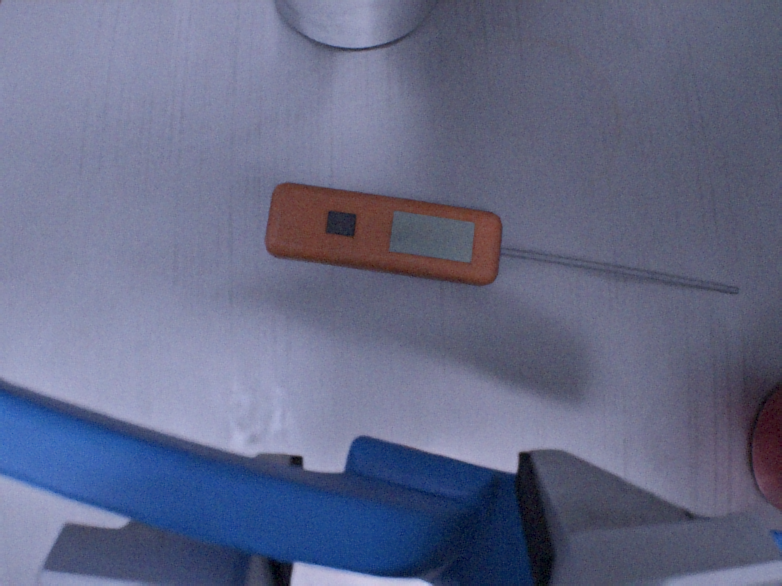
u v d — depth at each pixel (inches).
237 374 10.95
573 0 12.02
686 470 11.21
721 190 11.79
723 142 11.91
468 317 11.26
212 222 11.18
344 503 2.62
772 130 12.02
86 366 10.81
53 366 10.77
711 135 11.90
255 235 11.20
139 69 11.39
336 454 10.91
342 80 11.57
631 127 11.80
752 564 2.64
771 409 10.89
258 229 11.21
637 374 11.33
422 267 10.61
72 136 11.19
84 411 2.63
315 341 11.08
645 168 11.73
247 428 10.87
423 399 11.08
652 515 3.28
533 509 3.76
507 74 11.76
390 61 11.66
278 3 10.99
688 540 2.83
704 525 2.91
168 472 2.39
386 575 2.67
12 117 11.16
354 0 9.70
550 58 11.85
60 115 11.22
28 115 11.19
